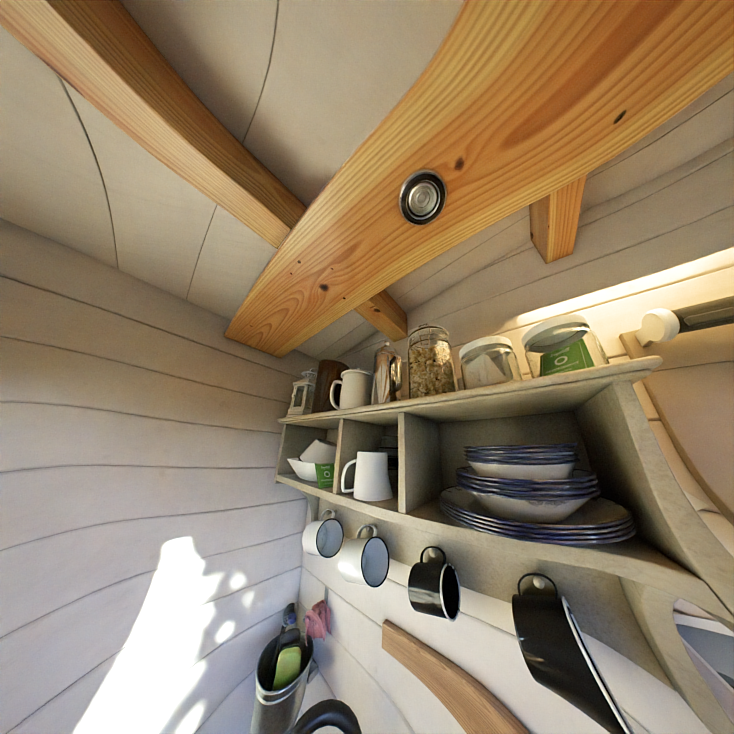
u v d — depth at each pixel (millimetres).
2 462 284
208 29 203
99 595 320
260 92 238
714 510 205
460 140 209
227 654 434
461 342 563
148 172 292
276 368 801
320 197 279
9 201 312
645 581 130
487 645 292
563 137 194
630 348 295
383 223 321
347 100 257
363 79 238
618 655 214
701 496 211
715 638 189
